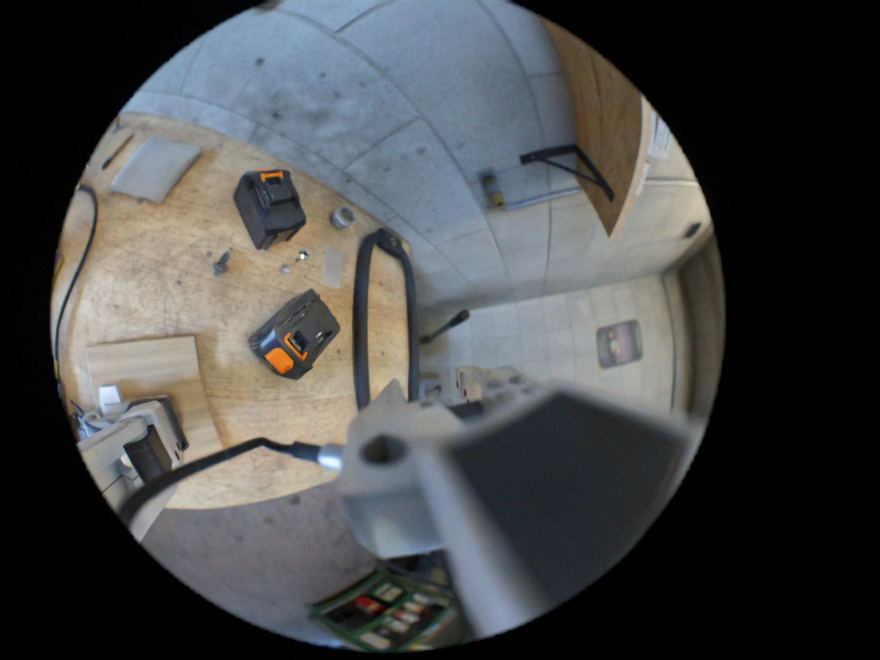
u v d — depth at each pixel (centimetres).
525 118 17.6
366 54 10.6
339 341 34.6
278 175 21.3
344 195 41.2
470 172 33.5
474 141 25.8
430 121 22.9
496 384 5.9
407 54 10.7
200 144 14.4
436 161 31.8
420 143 27.8
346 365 34.9
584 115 9.1
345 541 83.8
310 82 14.1
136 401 5.8
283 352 20.2
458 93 16.6
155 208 11.2
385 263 49.4
